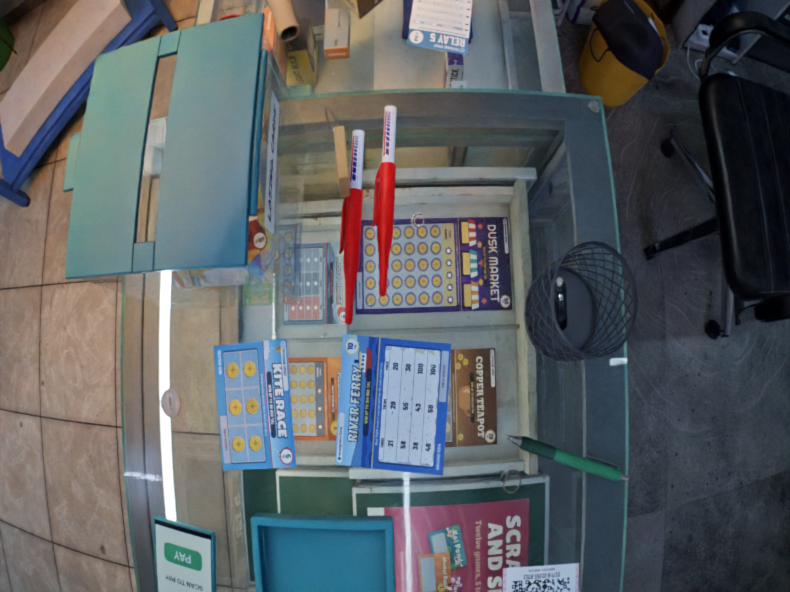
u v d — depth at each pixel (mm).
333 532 429
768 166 916
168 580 417
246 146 290
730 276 932
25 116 1178
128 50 300
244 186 287
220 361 447
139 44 300
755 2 1211
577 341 452
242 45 298
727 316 1253
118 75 298
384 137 462
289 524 416
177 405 444
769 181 912
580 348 451
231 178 288
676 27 1441
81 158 291
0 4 1347
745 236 909
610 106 1418
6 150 1273
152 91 298
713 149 962
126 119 293
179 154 290
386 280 450
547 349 419
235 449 440
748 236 906
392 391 448
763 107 938
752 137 925
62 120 1296
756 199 909
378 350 452
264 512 434
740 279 910
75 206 287
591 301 456
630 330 358
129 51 300
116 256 283
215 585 421
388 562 412
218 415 440
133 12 1319
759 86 944
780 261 889
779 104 942
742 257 908
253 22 300
